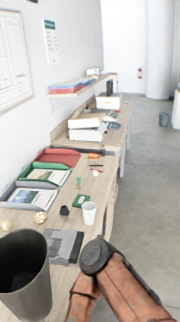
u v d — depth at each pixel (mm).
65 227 1200
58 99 1758
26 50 1216
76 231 1106
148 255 2122
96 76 2234
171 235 2259
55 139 2052
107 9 5160
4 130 1303
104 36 6014
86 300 524
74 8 1723
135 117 5190
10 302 666
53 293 941
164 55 5318
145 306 385
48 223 1239
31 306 724
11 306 701
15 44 1100
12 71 1173
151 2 4135
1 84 1123
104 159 1691
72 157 1760
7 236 772
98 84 3054
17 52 1148
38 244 792
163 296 1812
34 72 1425
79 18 1923
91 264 520
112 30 5744
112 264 486
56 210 1308
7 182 1488
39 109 1654
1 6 860
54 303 910
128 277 445
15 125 1402
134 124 4770
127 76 6962
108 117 2270
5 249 792
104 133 1959
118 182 3032
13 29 1025
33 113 1582
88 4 2072
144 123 4805
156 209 2564
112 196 1765
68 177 1548
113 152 1859
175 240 2206
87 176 1532
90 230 1163
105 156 1728
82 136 1899
